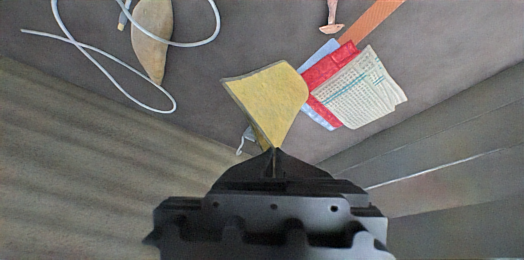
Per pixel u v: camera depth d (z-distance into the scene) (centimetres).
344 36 30.0
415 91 37.1
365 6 26.7
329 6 25.9
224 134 53.6
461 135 32.1
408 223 31.4
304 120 46.2
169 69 37.8
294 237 5.1
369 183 41.8
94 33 33.2
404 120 42.6
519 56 30.3
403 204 34.1
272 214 5.7
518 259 21.2
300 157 59.9
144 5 25.5
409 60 32.3
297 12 28.0
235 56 34.4
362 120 40.6
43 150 32.1
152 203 36.2
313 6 27.2
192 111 47.1
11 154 29.6
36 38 34.9
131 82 41.3
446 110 36.2
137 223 32.9
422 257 27.8
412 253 29.0
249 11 28.4
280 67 24.8
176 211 5.9
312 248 5.1
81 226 28.8
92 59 37.0
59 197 29.5
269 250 5.2
